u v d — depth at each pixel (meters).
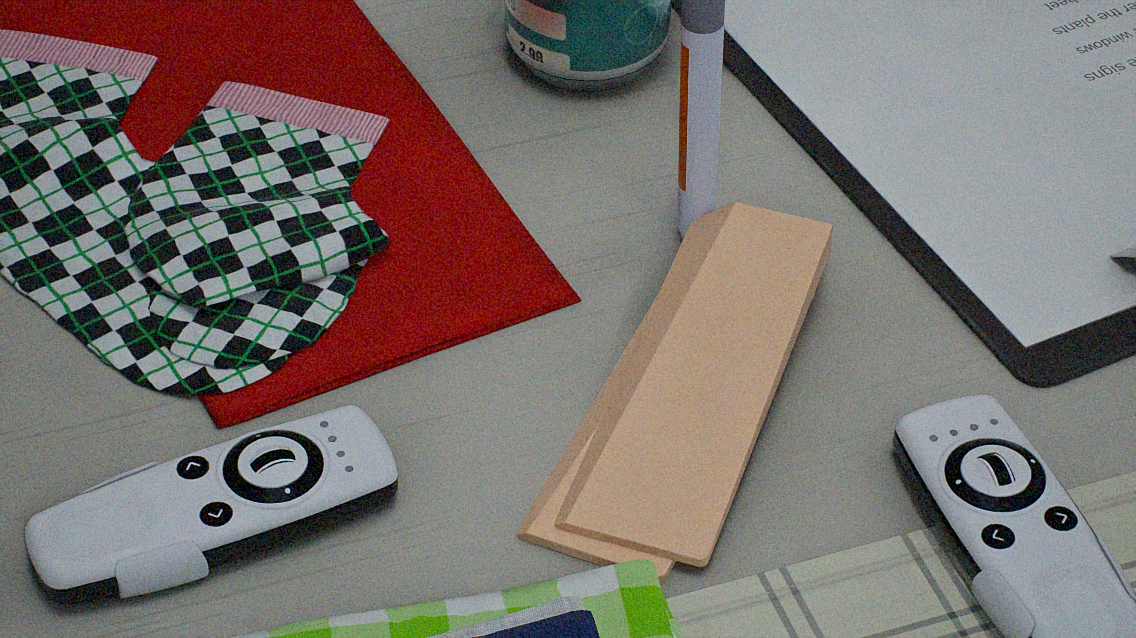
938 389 0.806
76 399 0.799
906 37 0.947
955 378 0.810
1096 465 0.781
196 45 0.941
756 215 0.830
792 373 0.811
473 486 0.771
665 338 0.795
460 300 0.832
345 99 0.915
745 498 0.768
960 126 0.905
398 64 0.932
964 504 0.741
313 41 0.942
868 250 0.858
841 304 0.837
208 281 0.821
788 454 0.783
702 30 0.789
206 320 0.818
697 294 0.807
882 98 0.917
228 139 0.894
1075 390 0.806
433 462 0.779
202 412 0.795
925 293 0.842
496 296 0.833
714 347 0.792
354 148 0.890
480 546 0.752
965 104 0.915
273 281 0.823
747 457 0.767
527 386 0.805
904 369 0.813
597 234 0.864
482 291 0.835
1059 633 0.704
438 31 0.954
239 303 0.823
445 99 0.922
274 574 0.743
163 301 0.826
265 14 0.956
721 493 0.753
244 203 0.860
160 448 0.782
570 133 0.907
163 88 0.921
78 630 0.725
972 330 0.827
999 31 0.950
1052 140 0.899
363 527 0.757
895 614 0.731
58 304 0.830
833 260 0.854
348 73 0.927
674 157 0.897
